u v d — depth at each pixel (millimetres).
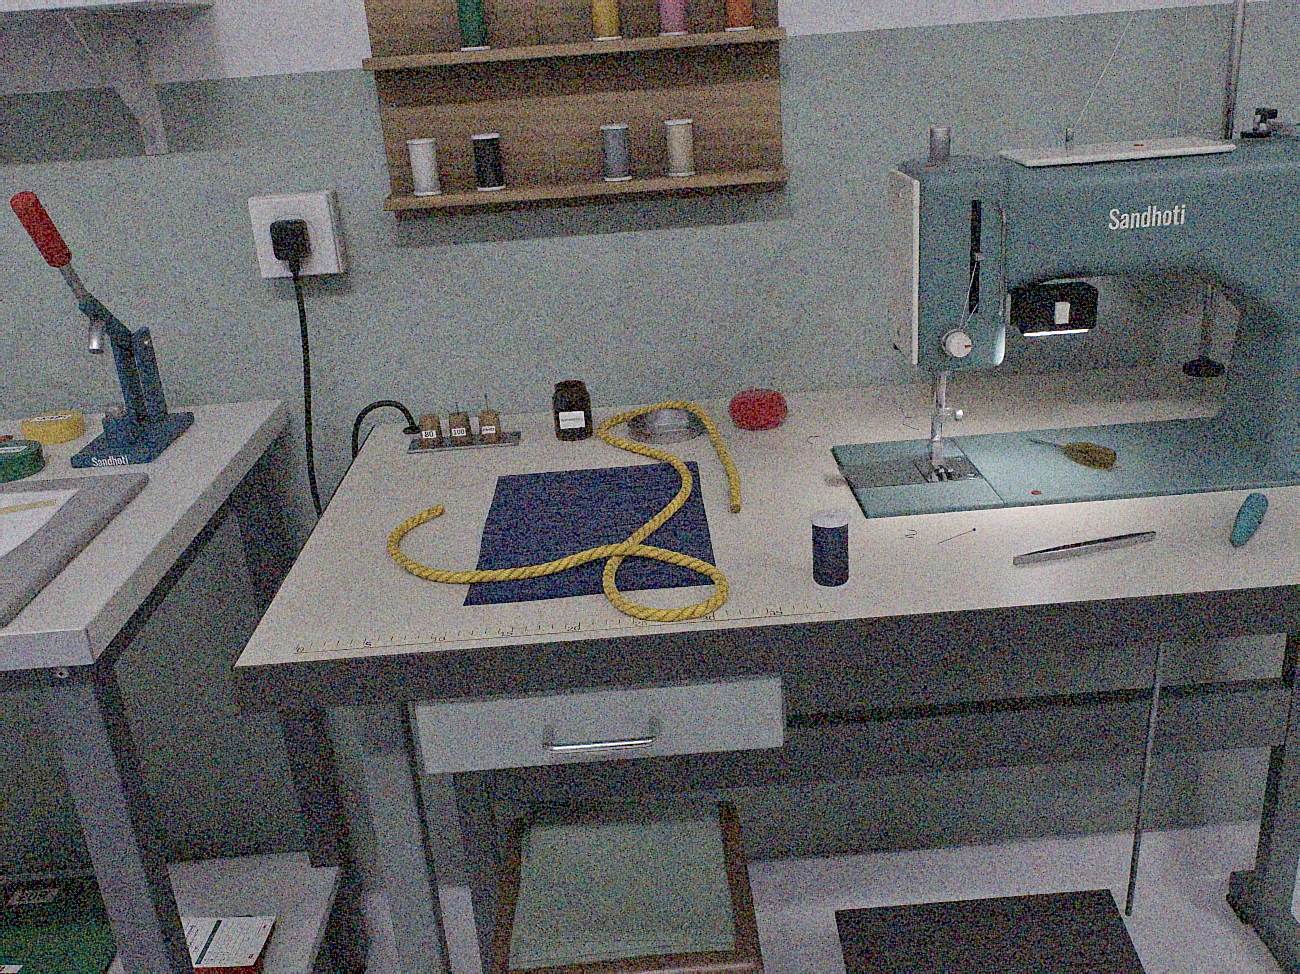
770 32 1203
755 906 1668
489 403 1403
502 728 900
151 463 1185
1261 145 995
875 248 1353
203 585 1475
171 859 1618
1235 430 1124
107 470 1174
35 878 1554
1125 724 1432
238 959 1368
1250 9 1275
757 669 876
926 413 1287
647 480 1150
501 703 892
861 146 1312
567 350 1383
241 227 1321
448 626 900
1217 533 958
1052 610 867
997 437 1187
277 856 1562
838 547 898
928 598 888
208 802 1588
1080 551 936
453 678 871
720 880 1060
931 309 1009
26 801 1578
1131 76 1295
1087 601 866
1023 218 990
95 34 1154
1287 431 1055
